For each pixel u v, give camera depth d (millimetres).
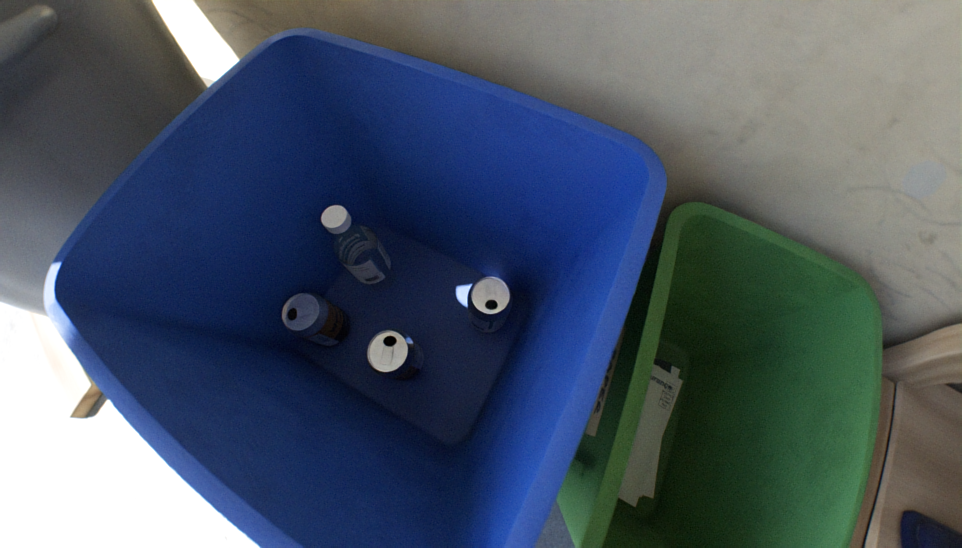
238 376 300
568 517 271
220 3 395
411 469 319
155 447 160
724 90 237
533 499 154
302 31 306
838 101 191
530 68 306
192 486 153
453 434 482
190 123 266
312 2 341
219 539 417
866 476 191
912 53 123
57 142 196
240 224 359
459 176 381
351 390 489
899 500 230
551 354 259
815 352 304
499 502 187
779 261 290
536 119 264
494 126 292
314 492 196
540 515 151
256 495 162
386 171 452
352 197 525
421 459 362
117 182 235
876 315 247
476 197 399
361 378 514
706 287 373
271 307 459
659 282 262
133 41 241
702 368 480
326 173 451
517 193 355
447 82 275
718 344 456
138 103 262
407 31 328
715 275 349
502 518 168
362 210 563
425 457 375
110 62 221
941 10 106
